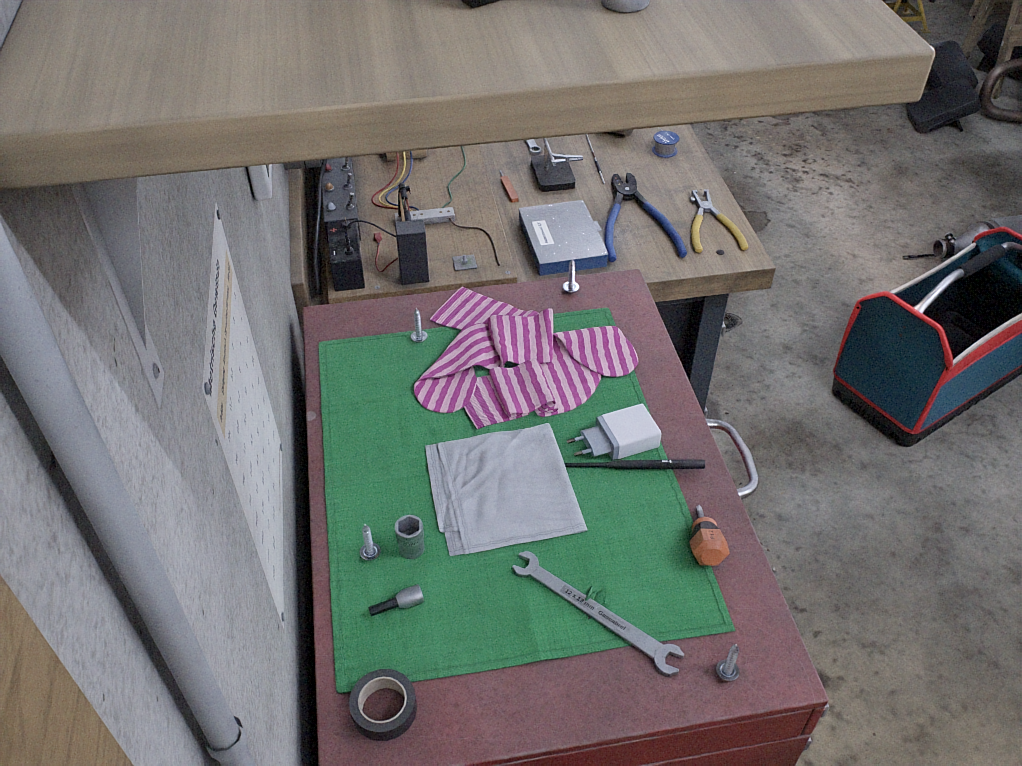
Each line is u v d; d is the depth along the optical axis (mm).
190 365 568
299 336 1286
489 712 806
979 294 2532
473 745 786
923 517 2184
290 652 825
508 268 1364
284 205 1314
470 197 1490
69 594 325
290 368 1121
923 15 3905
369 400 1062
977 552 2115
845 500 2219
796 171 3200
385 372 1095
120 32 333
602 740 790
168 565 459
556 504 955
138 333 456
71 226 378
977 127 3399
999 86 3515
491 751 782
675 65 315
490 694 818
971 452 2322
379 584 894
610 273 1224
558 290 1201
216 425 623
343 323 1157
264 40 328
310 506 961
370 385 1080
